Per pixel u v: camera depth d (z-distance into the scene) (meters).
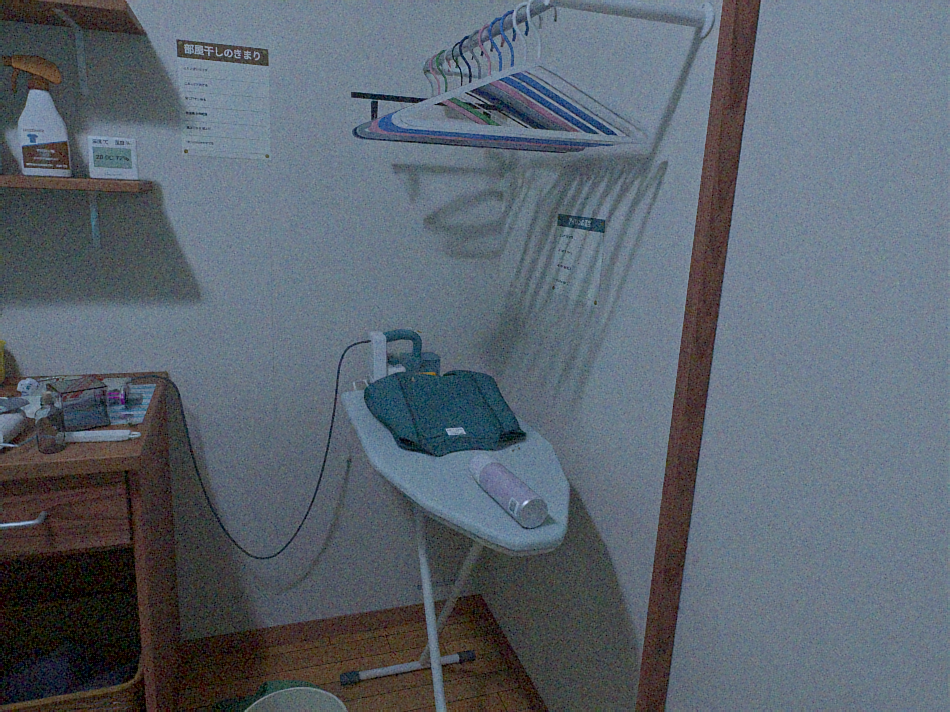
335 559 1.901
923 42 0.696
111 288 1.553
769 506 0.923
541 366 1.609
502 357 1.847
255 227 1.622
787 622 0.900
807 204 0.845
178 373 1.646
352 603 1.952
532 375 1.661
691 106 1.051
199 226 1.582
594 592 1.400
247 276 1.643
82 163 1.476
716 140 0.940
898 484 0.740
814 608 0.856
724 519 1.011
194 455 1.705
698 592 1.076
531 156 1.623
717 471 1.023
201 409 1.684
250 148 1.575
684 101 1.067
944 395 0.688
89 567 1.676
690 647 1.100
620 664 1.311
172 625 1.613
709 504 1.043
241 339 1.674
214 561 1.789
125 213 1.526
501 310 1.842
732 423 0.988
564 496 1.121
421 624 2.022
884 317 0.749
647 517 1.205
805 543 0.866
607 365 1.319
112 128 1.479
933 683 0.710
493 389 1.449
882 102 0.743
